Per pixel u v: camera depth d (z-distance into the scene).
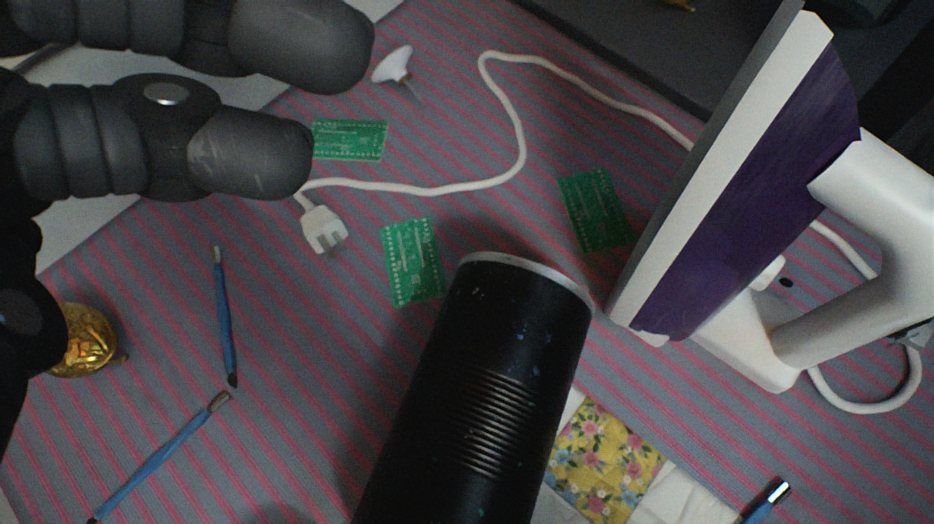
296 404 0.394
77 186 0.096
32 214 0.096
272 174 0.107
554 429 0.310
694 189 0.250
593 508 0.350
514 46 0.524
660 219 0.274
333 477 0.371
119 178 0.098
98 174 0.096
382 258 0.439
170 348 0.420
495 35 0.532
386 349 0.406
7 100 0.086
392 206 0.459
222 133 0.103
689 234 0.269
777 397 0.371
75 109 0.092
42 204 0.097
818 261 0.410
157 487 0.377
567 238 0.434
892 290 0.246
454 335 0.310
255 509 0.366
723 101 0.220
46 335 0.098
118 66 0.401
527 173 0.462
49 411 0.406
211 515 0.367
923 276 0.227
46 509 0.377
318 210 0.436
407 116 0.498
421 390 0.304
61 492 0.381
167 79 0.107
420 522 0.264
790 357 0.342
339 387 0.397
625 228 0.432
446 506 0.266
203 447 0.386
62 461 0.390
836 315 0.291
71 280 0.452
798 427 0.362
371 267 0.436
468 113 0.494
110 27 0.084
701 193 0.249
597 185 0.450
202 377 0.408
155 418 0.398
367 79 0.521
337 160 0.483
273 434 0.386
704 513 0.344
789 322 0.349
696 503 0.347
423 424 0.289
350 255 0.442
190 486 0.376
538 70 0.509
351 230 0.452
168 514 0.369
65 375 0.396
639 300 0.336
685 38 0.554
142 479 0.376
